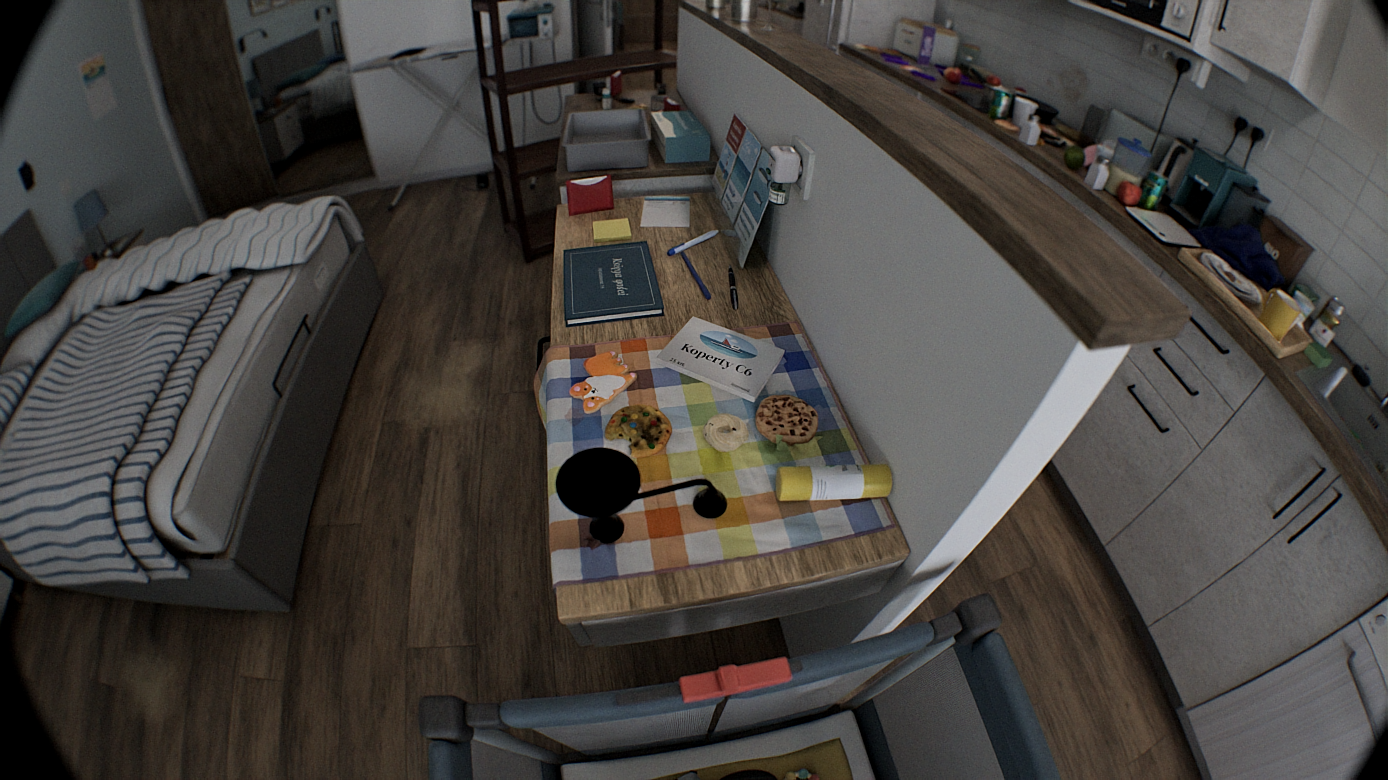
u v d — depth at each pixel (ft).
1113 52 4.607
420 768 2.917
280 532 3.613
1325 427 1.881
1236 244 2.963
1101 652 3.707
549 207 8.921
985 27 6.740
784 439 2.274
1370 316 2.197
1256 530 2.497
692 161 4.159
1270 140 2.944
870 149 1.892
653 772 2.606
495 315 6.712
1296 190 2.801
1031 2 5.621
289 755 2.685
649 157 4.194
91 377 2.979
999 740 1.571
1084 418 4.444
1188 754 2.776
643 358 2.641
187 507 2.608
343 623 3.651
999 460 1.397
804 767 2.652
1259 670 2.216
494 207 8.928
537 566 4.315
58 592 2.724
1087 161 4.304
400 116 8.765
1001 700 1.539
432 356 6.104
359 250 5.944
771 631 4.026
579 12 10.286
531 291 7.112
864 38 7.934
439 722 1.352
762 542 1.955
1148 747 2.943
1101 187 3.901
